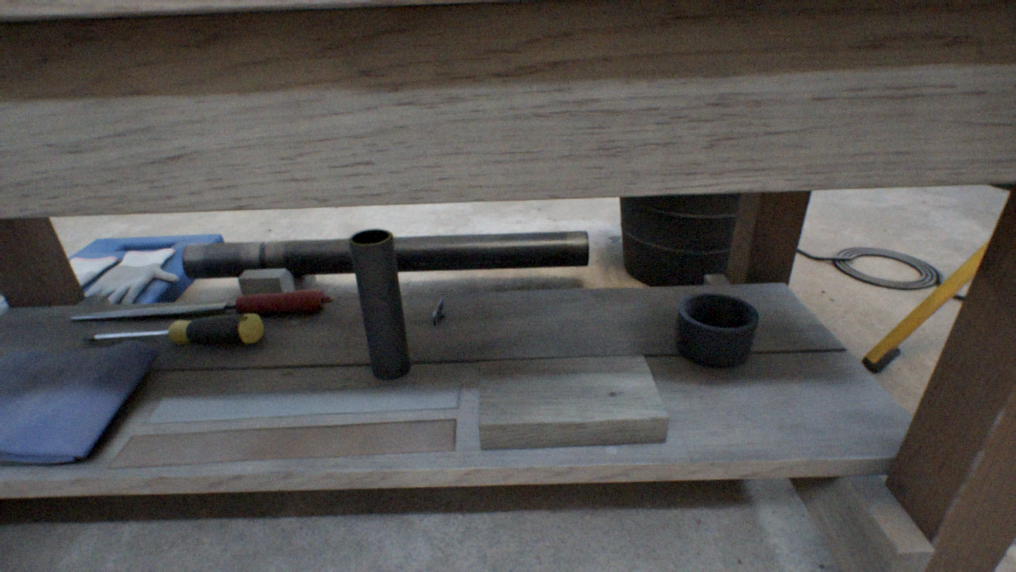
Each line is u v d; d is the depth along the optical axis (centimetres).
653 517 59.0
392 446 48.5
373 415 52.2
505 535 57.7
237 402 54.4
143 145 26.6
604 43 24.4
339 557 56.2
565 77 25.1
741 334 53.2
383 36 24.2
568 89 25.3
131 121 26.0
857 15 23.9
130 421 52.7
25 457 47.1
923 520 41.8
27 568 56.4
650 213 94.2
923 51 24.6
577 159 26.9
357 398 54.3
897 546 41.0
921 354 81.9
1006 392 34.4
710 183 27.5
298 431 50.6
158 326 67.7
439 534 58.1
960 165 27.1
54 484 47.0
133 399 55.6
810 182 27.5
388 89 25.3
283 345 63.1
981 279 36.0
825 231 121.3
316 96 25.5
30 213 28.2
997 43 24.4
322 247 95.7
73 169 27.1
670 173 27.2
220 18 23.9
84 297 79.6
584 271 108.9
